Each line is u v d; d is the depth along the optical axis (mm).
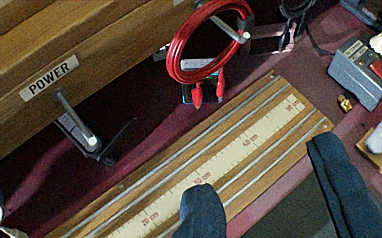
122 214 544
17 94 260
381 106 633
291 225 539
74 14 258
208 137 602
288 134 591
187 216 145
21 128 289
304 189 565
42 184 590
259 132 602
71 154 615
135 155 610
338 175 118
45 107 293
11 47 247
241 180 565
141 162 603
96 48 286
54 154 616
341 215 103
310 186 567
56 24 254
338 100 636
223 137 595
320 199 555
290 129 596
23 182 592
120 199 558
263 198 565
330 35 717
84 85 308
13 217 562
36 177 596
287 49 693
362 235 91
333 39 711
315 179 572
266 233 535
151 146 616
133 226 536
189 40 721
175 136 623
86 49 279
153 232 531
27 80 258
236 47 387
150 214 544
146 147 616
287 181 576
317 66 680
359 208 100
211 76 579
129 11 282
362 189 110
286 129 602
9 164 609
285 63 686
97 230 529
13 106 265
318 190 563
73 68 284
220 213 160
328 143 138
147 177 568
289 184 573
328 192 115
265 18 743
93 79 311
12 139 290
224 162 580
